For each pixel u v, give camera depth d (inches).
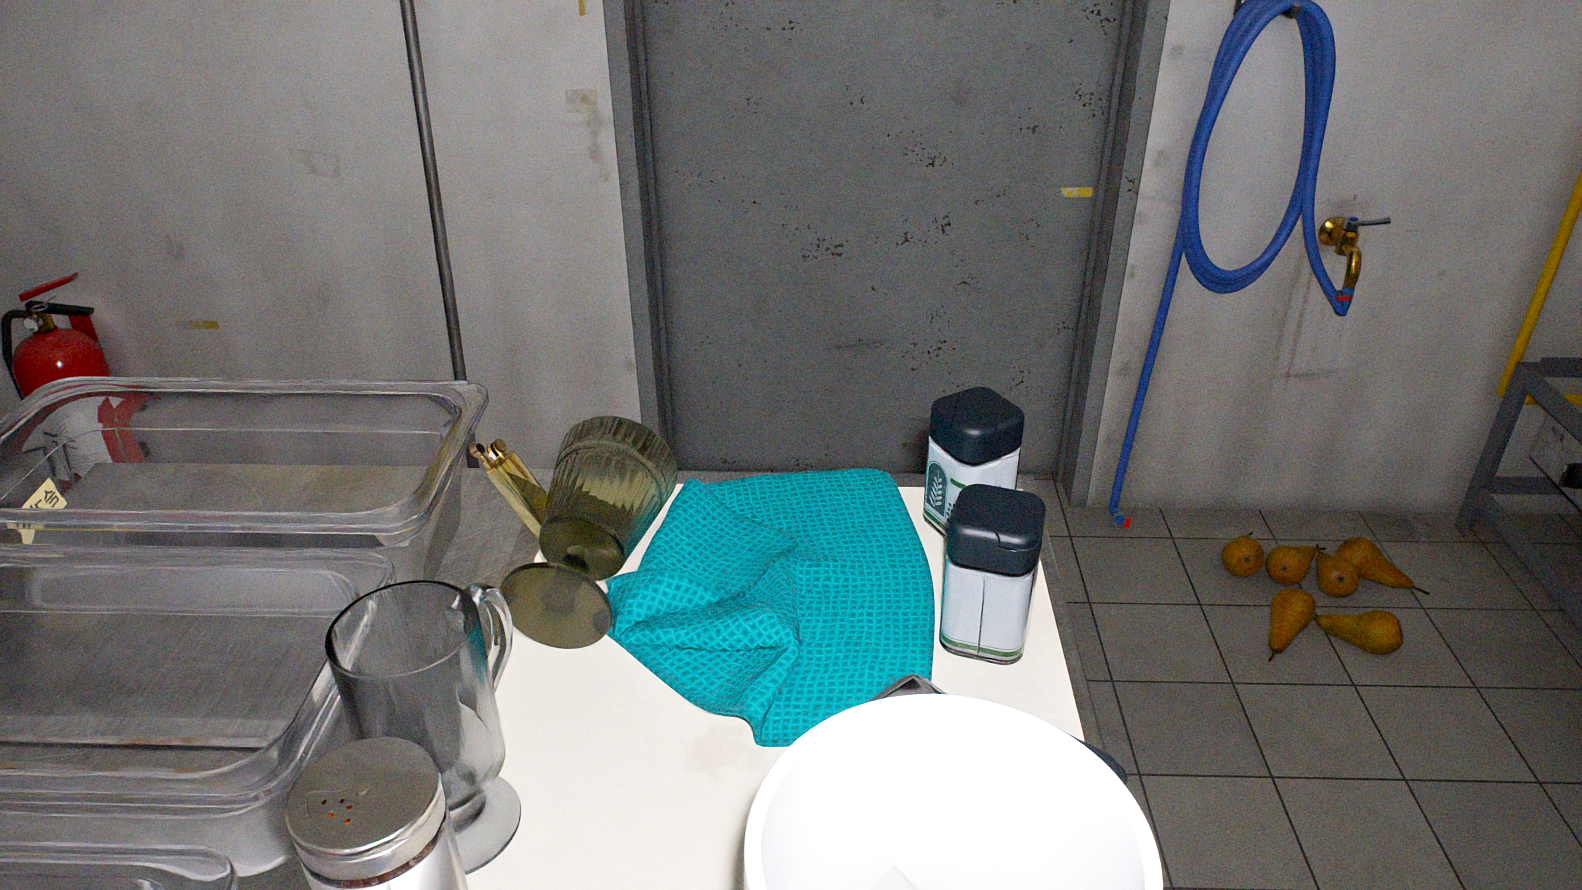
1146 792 66.32
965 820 18.33
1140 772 67.59
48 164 77.48
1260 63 71.55
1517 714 71.45
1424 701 72.43
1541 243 77.48
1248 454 87.42
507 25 71.61
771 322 87.24
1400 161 74.69
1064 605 29.58
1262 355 82.74
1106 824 16.02
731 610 28.11
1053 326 86.73
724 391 90.70
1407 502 89.42
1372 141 74.02
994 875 18.72
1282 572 80.90
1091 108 77.66
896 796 18.11
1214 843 63.28
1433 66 71.35
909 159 79.97
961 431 29.54
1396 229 77.23
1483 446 86.42
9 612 29.49
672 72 77.15
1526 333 79.75
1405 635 77.69
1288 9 65.85
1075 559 84.90
